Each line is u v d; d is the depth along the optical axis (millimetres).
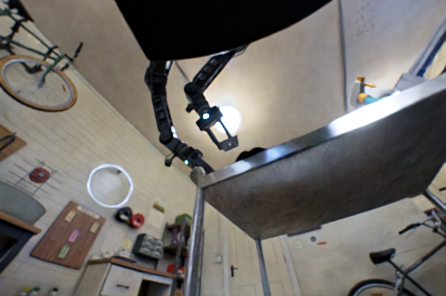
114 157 2095
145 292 1649
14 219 701
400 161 321
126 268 1268
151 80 644
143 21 249
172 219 2618
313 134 298
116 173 2028
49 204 1245
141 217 2002
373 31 1790
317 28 1791
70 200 1419
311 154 295
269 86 2269
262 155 330
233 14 249
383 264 1344
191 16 249
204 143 2933
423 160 324
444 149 302
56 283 1049
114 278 1143
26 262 949
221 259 2247
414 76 536
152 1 232
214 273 2142
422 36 1791
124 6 232
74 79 1932
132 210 2019
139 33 260
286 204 416
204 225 2871
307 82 2238
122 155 2231
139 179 2343
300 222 501
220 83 2220
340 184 366
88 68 1981
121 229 1775
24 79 1368
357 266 1447
